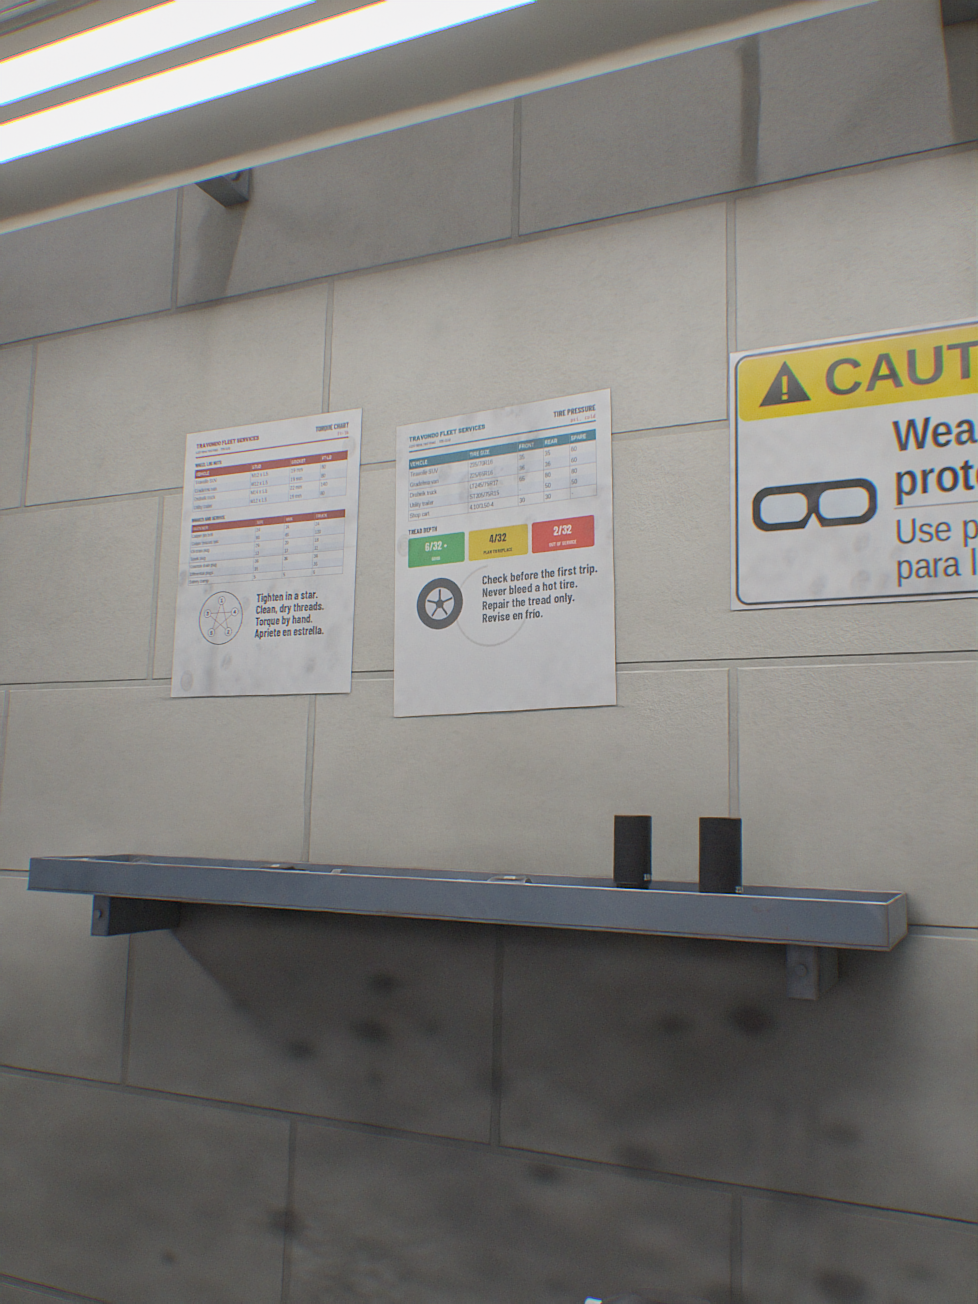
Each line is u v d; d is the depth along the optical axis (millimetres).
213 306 1208
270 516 1138
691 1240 876
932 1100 818
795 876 878
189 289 1226
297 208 1177
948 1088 814
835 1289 828
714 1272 866
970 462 863
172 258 1243
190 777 1139
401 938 1016
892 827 853
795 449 921
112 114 913
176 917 1117
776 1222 851
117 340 1262
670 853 922
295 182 1183
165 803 1148
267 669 1115
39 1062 1174
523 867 975
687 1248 876
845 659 884
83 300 1293
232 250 1207
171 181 992
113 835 1172
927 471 875
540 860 969
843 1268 828
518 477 1025
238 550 1150
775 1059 867
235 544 1152
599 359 1007
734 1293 857
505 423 1038
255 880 934
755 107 976
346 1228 1001
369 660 1068
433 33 846
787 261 946
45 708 1235
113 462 1240
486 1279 941
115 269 1278
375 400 1104
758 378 942
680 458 963
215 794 1123
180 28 809
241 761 1115
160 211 1260
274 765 1098
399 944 1016
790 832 884
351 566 1089
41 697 1240
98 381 1266
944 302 887
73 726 1215
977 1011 813
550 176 1053
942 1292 799
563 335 1026
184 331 1221
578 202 1037
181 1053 1100
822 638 893
